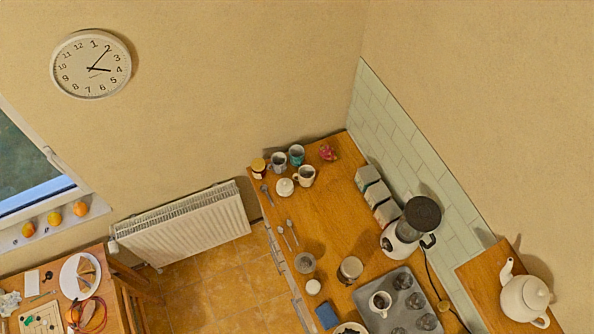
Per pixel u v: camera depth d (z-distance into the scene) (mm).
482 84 856
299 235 1538
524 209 850
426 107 1141
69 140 1136
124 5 843
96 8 809
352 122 1771
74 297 1498
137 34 938
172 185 1669
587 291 687
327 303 1353
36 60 832
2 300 1445
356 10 1222
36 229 1507
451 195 1167
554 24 581
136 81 1076
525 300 742
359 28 1310
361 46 1403
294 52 1281
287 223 1565
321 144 1702
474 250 1130
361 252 1492
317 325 1330
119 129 1214
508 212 917
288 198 1635
